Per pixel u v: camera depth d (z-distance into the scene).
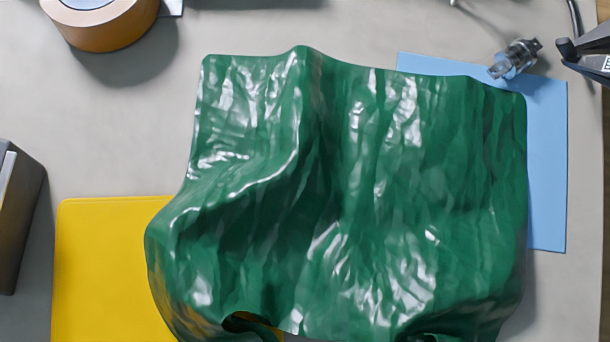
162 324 0.445
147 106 0.504
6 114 0.501
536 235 0.474
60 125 0.498
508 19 0.537
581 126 0.505
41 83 0.510
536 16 0.539
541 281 0.463
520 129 0.499
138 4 0.481
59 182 0.482
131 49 0.521
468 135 0.482
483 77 0.517
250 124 0.488
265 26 0.529
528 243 0.472
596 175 0.492
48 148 0.491
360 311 0.427
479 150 0.482
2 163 0.410
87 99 0.506
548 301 0.458
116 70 0.514
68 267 0.456
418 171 0.484
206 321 0.397
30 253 0.463
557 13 0.541
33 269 0.460
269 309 0.433
